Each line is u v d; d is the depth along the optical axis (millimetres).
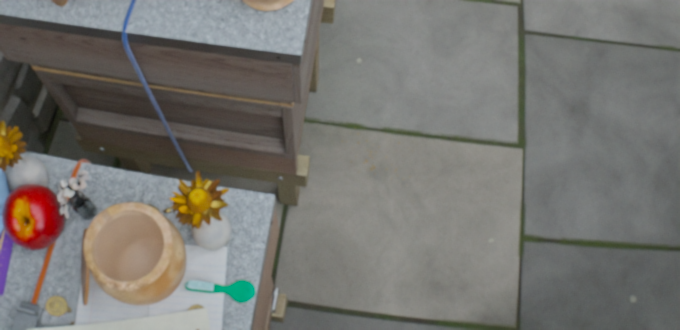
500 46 1911
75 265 746
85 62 1039
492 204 1641
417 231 1609
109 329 702
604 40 1917
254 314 732
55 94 1217
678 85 1815
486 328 1467
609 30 1932
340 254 1581
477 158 1715
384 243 1594
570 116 1775
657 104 1783
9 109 1556
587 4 1988
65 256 753
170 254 639
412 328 1472
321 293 1527
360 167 1711
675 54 1875
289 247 1594
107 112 1303
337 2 2011
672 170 1667
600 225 1593
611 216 1605
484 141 1748
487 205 1640
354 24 1965
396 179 1689
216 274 740
